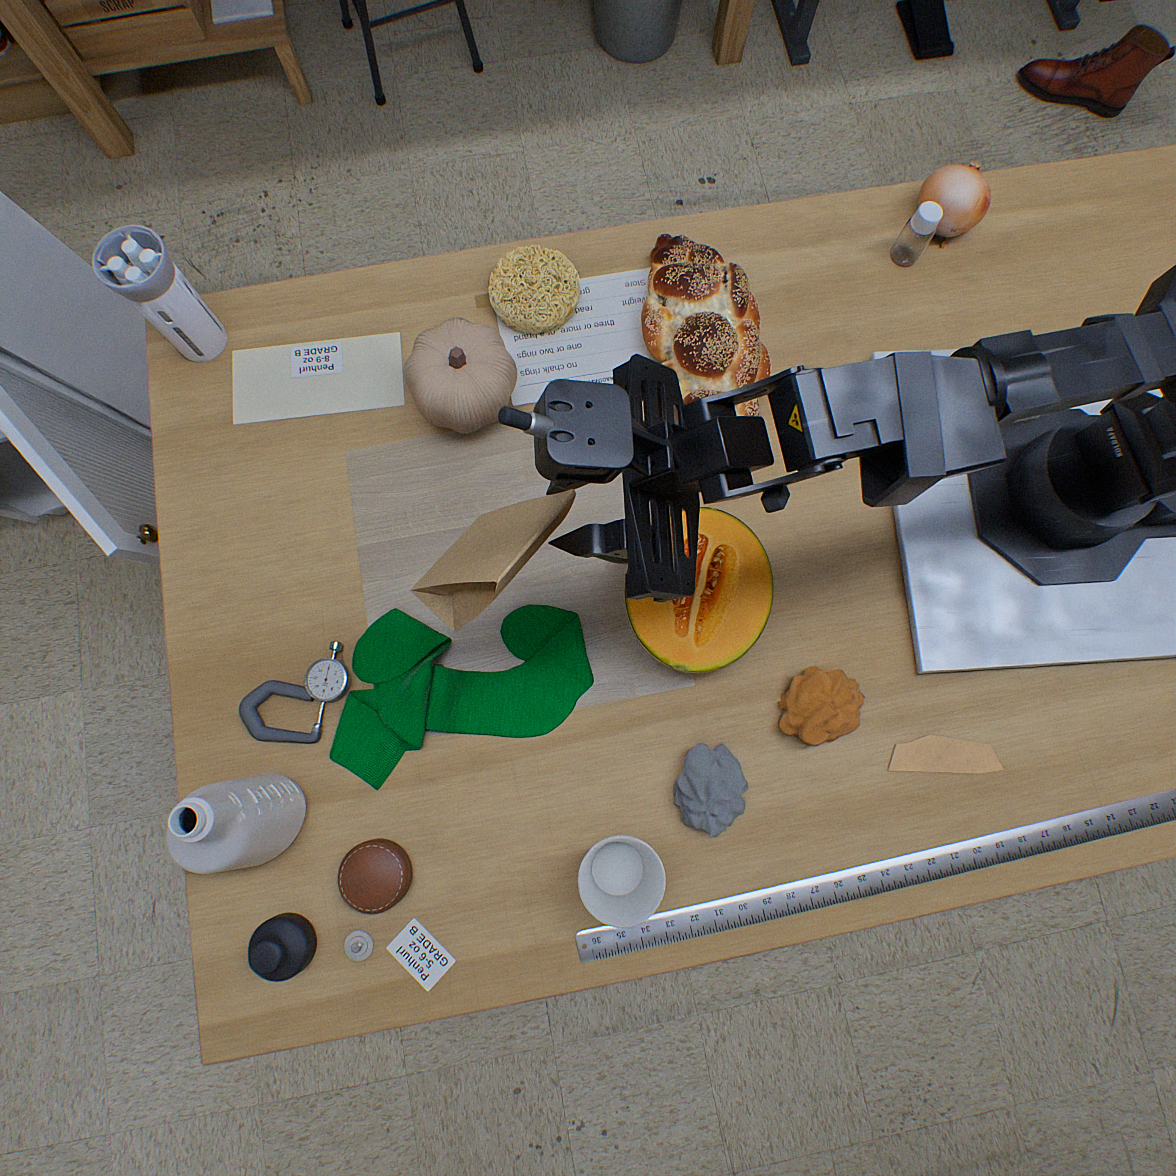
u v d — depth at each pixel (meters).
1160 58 1.890
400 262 0.933
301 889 0.776
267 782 0.736
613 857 0.782
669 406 0.491
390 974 0.760
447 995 0.756
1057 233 0.954
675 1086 1.548
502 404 0.813
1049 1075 1.558
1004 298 0.933
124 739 1.683
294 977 0.758
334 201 1.985
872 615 0.845
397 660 0.822
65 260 1.079
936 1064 1.561
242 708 0.803
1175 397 0.452
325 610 0.839
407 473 0.873
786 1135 1.530
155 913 1.606
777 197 2.004
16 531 1.783
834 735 0.791
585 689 0.818
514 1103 1.537
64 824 1.642
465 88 2.067
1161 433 0.665
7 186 1.986
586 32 2.113
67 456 1.013
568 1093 1.542
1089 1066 1.563
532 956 0.765
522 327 0.894
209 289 1.925
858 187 2.014
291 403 0.890
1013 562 0.839
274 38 1.855
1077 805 0.803
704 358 0.826
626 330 0.912
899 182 2.020
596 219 1.982
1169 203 0.967
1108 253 0.949
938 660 0.819
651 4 1.910
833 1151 1.524
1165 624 0.830
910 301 0.930
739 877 0.784
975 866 0.787
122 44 1.818
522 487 0.871
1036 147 2.051
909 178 2.023
